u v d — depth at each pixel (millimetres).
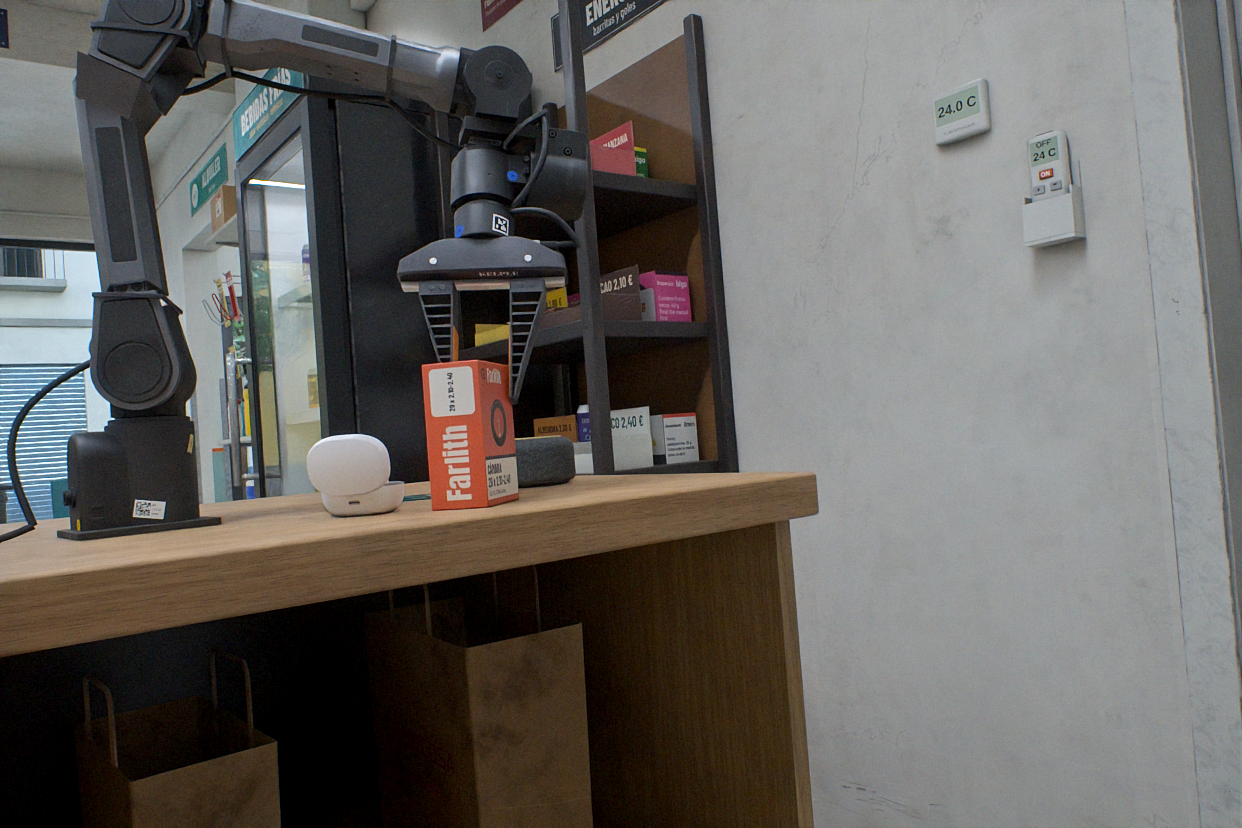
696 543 893
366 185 1999
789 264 1679
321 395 1936
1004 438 1359
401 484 698
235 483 2289
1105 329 1236
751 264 1755
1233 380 1163
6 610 443
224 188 3792
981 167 1369
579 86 1624
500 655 784
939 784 1473
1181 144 1144
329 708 1151
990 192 1360
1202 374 1137
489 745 773
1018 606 1353
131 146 701
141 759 779
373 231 2002
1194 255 1138
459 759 790
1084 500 1269
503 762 780
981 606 1401
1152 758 1210
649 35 1965
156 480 685
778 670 813
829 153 1595
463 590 1277
